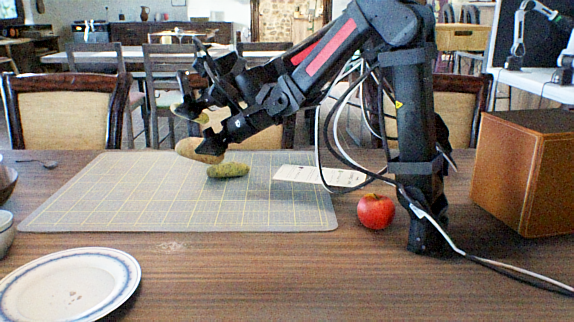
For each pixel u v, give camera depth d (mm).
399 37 634
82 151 1230
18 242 760
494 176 828
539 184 735
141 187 980
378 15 643
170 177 1037
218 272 677
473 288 638
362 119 3645
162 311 591
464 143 1513
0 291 598
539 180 732
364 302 609
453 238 774
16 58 5362
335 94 5843
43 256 718
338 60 723
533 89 2542
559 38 2995
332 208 880
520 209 765
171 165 1113
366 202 791
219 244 756
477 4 5042
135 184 996
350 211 876
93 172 1067
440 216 709
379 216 778
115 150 1238
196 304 605
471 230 801
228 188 975
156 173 1061
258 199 921
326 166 1117
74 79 1514
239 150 1238
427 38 671
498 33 2969
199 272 677
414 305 602
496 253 727
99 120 1511
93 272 663
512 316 579
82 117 1509
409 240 739
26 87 1515
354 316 581
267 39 12081
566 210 766
